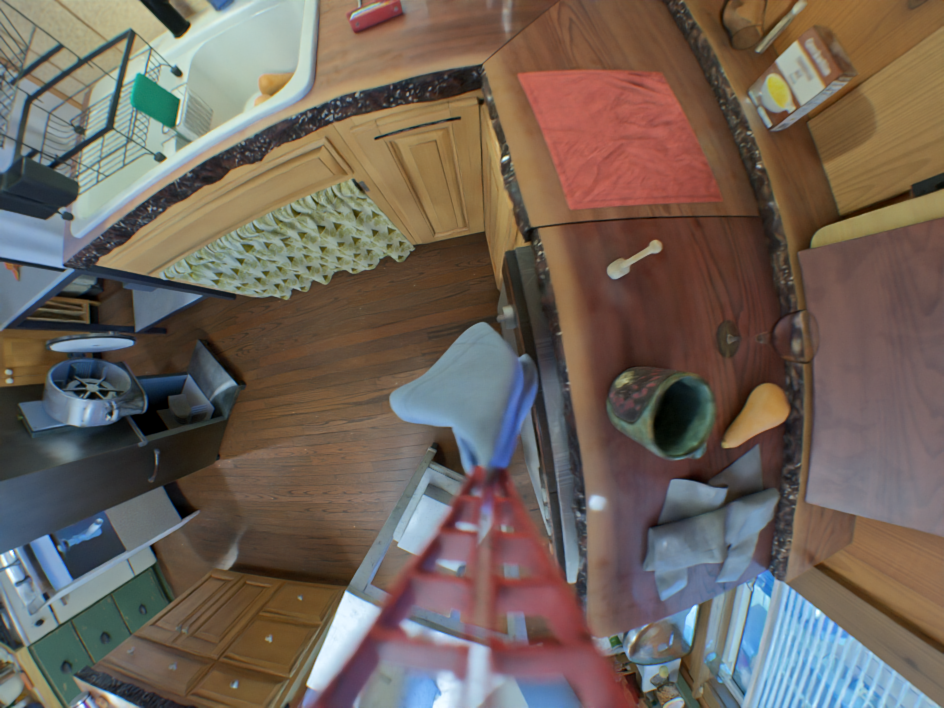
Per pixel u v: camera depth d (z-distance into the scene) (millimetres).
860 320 221
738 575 332
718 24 284
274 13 369
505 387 138
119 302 1341
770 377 336
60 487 457
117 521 857
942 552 166
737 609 626
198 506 1348
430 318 1284
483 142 523
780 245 302
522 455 1286
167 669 551
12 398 425
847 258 223
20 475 348
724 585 344
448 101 426
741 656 1010
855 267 216
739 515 312
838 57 163
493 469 86
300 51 332
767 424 286
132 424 746
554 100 336
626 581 348
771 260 328
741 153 323
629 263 293
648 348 341
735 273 335
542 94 336
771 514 319
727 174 331
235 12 335
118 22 282
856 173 241
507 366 177
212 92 435
